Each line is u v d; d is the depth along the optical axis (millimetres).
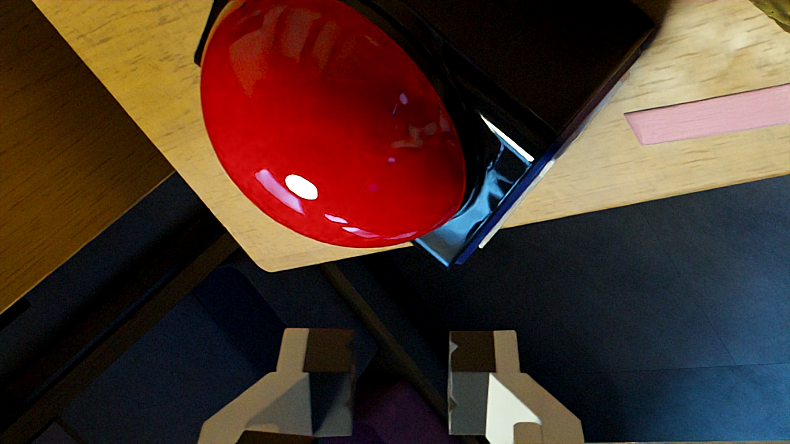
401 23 313
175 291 1766
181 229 2055
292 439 187
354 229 333
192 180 588
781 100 364
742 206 1697
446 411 2165
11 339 1814
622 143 414
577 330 2143
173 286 1764
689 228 1789
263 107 309
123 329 1697
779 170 386
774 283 1783
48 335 1858
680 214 1776
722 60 365
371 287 2353
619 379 2192
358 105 307
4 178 571
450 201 340
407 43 314
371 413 2069
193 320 2055
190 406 2035
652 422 2243
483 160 341
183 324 2040
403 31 314
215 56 319
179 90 534
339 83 305
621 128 409
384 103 309
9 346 1810
